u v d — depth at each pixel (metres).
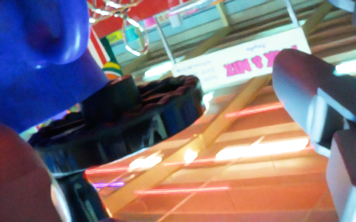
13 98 0.203
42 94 0.208
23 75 0.205
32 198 0.084
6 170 0.092
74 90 0.217
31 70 0.207
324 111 0.153
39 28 0.204
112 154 0.211
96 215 0.231
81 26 0.178
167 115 0.219
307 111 0.157
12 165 0.093
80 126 0.256
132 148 0.212
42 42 0.198
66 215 0.101
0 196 0.085
